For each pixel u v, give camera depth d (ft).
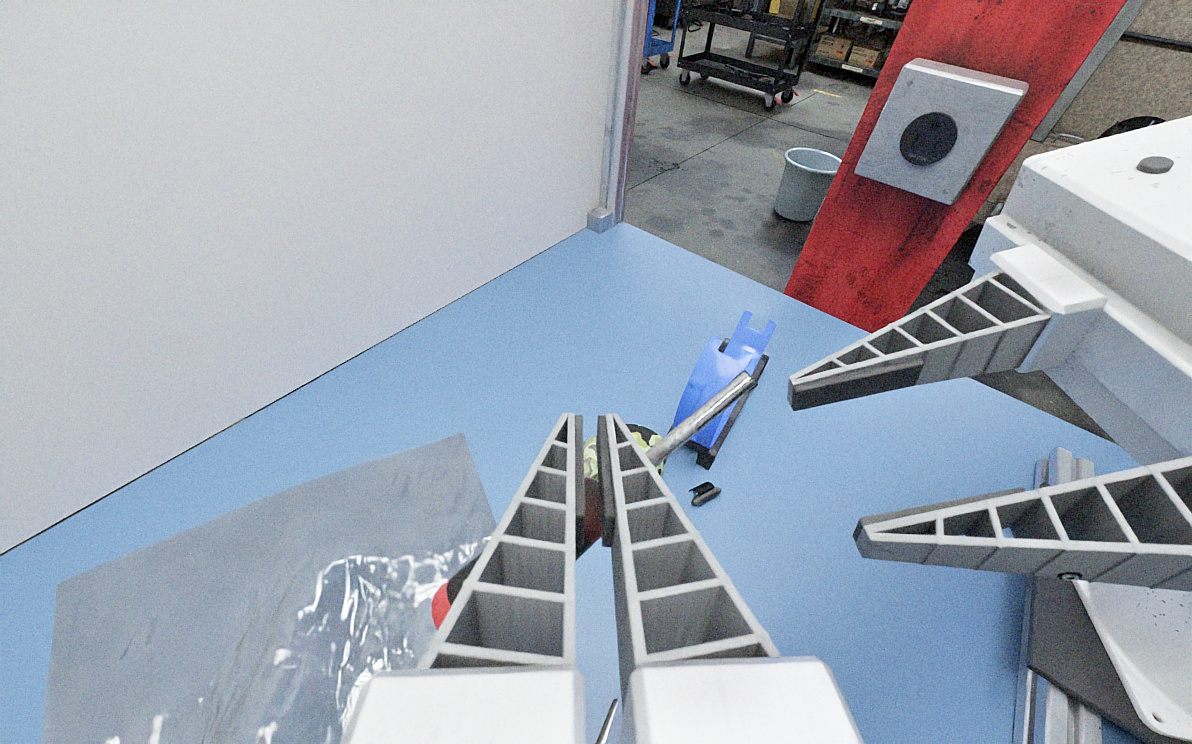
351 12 1.090
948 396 1.708
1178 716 0.928
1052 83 1.582
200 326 1.159
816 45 18.216
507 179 1.741
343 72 1.137
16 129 0.789
